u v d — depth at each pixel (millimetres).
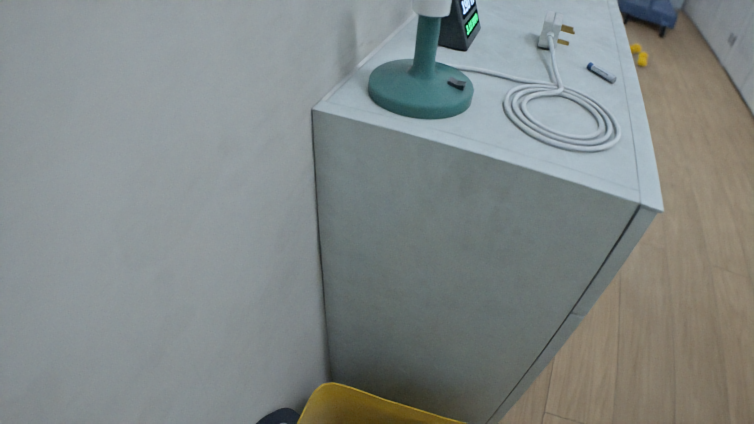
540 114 436
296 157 422
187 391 347
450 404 746
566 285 445
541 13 687
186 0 219
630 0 3276
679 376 1077
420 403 789
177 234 282
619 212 361
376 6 484
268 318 475
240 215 355
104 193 210
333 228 528
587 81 506
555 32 542
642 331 1186
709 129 2111
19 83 145
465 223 442
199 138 274
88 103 183
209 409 395
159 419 315
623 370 1094
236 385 442
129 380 268
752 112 2338
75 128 180
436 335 604
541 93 457
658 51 2904
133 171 226
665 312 1236
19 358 177
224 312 376
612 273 411
